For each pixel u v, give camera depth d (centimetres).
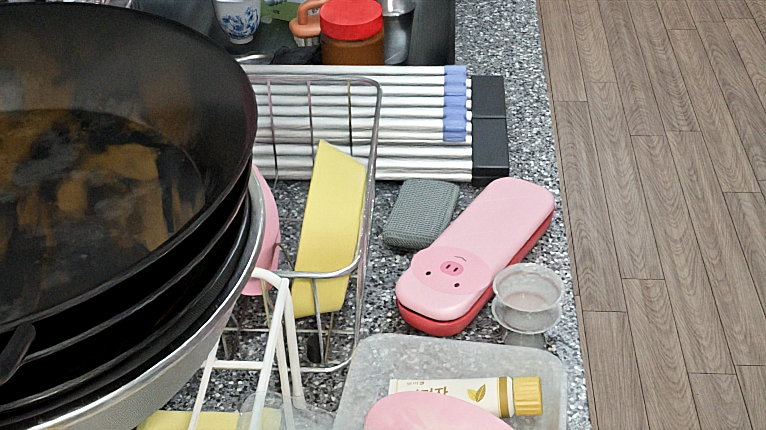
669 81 265.8
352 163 71.5
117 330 40.8
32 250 46.8
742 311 195.6
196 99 52.2
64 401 51.7
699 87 262.9
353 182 69.8
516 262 78.8
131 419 43.9
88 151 53.3
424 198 85.1
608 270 206.3
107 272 45.4
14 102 56.7
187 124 52.9
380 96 79.2
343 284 69.3
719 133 245.4
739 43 281.3
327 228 66.3
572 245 213.0
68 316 37.7
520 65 105.9
